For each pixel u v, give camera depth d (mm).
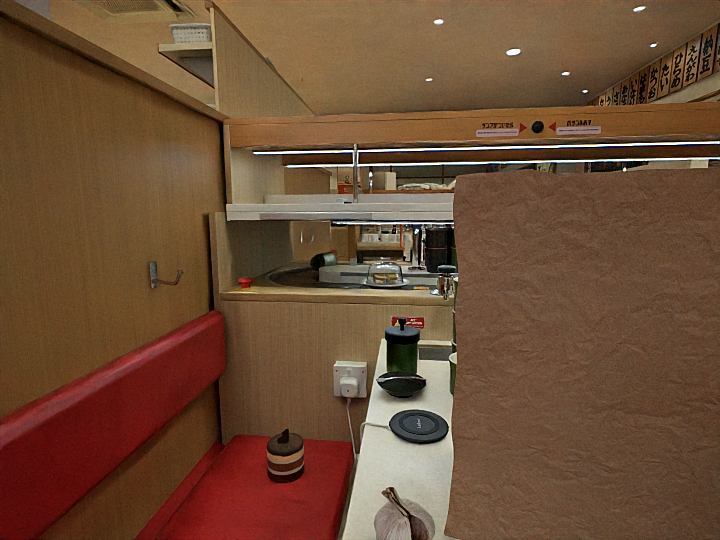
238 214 1084
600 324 319
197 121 993
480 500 383
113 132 711
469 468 383
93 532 681
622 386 320
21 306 546
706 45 3841
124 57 4558
